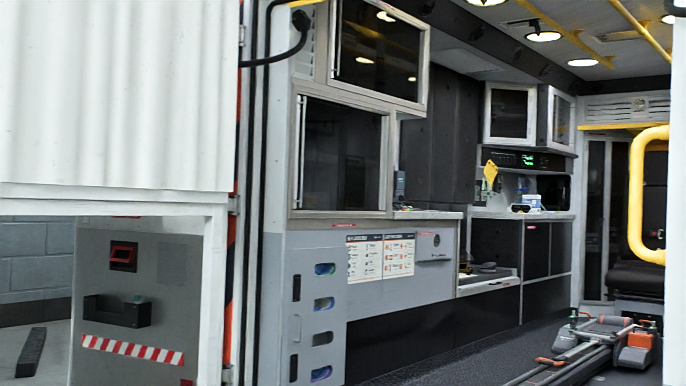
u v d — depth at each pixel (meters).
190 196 1.816
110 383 2.561
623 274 4.575
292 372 2.395
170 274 2.422
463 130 4.431
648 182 5.014
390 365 3.019
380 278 2.932
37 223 4.229
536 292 4.592
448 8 3.240
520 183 5.406
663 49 4.058
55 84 1.477
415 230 3.182
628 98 5.046
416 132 3.909
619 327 3.818
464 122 4.440
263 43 2.423
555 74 4.632
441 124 4.168
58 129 1.482
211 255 1.898
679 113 1.580
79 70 1.524
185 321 2.381
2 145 1.383
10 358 3.347
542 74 4.489
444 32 3.374
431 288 3.329
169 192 1.758
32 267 4.209
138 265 2.507
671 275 1.579
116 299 2.560
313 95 2.511
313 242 2.534
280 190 2.375
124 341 2.531
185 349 2.377
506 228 4.365
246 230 2.382
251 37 2.406
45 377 3.025
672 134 1.588
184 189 1.782
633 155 1.702
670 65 4.491
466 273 4.003
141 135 1.673
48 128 1.470
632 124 4.994
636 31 3.678
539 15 3.181
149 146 1.680
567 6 3.256
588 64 4.508
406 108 3.081
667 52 4.070
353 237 2.752
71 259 4.425
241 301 2.394
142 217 2.504
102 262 2.605
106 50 1.578
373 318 2.893
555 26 3.369
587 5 3.231
